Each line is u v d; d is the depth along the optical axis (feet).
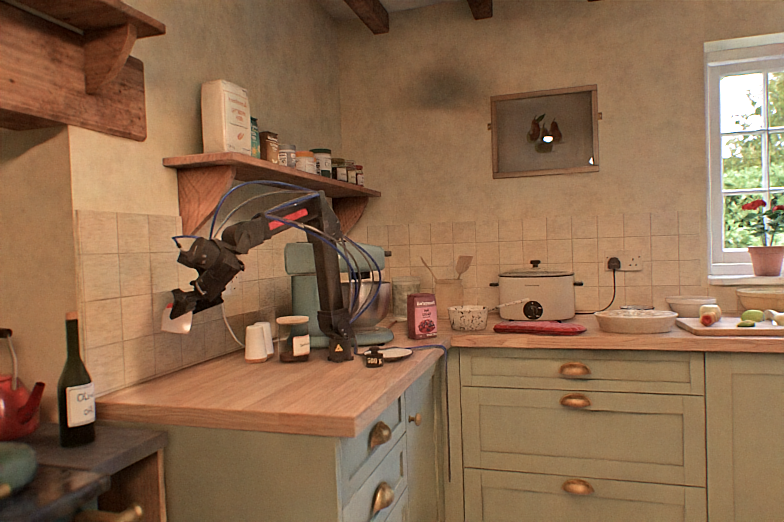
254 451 3.518
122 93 4.232
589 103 7.571
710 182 7.640
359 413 3.386
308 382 4.202
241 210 5.892
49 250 3.929
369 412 3.555
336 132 8.476
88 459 3.210
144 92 4.459
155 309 4.562
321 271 4.831
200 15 5.296
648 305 7.442
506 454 6.205
